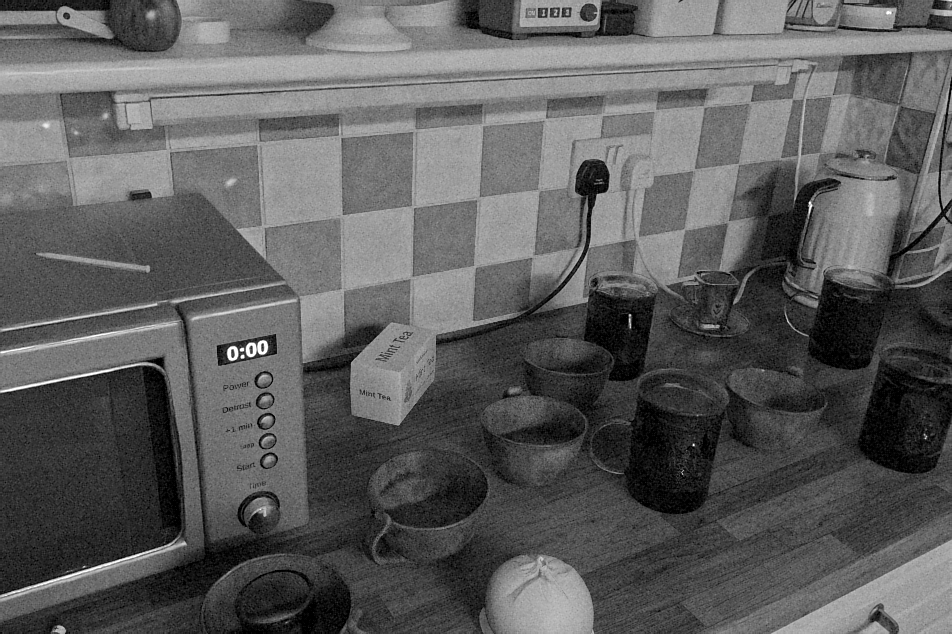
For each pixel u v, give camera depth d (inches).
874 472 37.54
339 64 31.44
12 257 29.46
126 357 25.39
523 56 35.37
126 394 26.01
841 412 42.20
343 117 40.46
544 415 37.31
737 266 59.81
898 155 56.76
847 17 49.67
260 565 26.97
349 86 33.61
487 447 34.92
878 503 35.47
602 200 50.95
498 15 37.71
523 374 44.27
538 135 46.70
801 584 30.80
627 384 43.81
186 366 26.51
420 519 32.49
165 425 27.95
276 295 27.64
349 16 32.78
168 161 37.16
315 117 39.75
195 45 31.65
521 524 33.16
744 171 56.42
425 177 44.04
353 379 38.95
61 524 26.98
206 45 31.78
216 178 38.45
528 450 33.29
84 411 25.94
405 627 28.06
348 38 32.34
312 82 32.77
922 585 38.26
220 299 27.16
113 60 27.77
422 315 47.35
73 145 34.89
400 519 32.29
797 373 40.05
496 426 36.77
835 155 60.73
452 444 38.03
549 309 51.89
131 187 36.70
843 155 60.31
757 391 40.75
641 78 40.92
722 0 42.85
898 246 57.90
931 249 57.35
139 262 29.58
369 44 32.23
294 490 30.65
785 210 60.21
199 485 28.41
